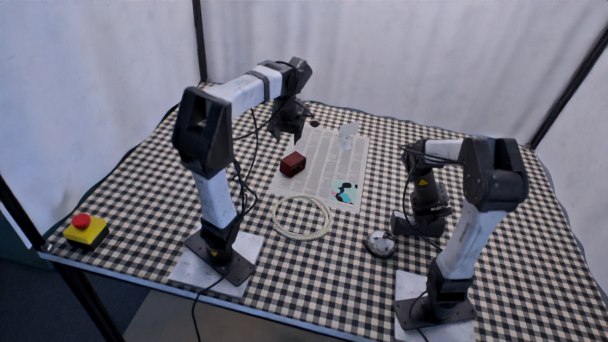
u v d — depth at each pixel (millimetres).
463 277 744
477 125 1458
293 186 1139
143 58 1139
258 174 1165
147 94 1200
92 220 894
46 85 819
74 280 969
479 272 962
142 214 992
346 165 1247
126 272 855
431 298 781
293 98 833
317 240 987
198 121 634
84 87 921
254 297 841
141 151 1191
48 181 876
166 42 1260
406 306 840
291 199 1095
